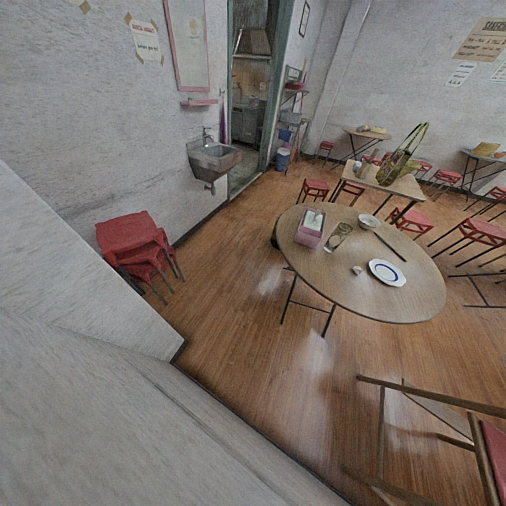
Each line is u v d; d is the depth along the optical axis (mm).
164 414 288
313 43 2924
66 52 613
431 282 711
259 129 3954
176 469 182
